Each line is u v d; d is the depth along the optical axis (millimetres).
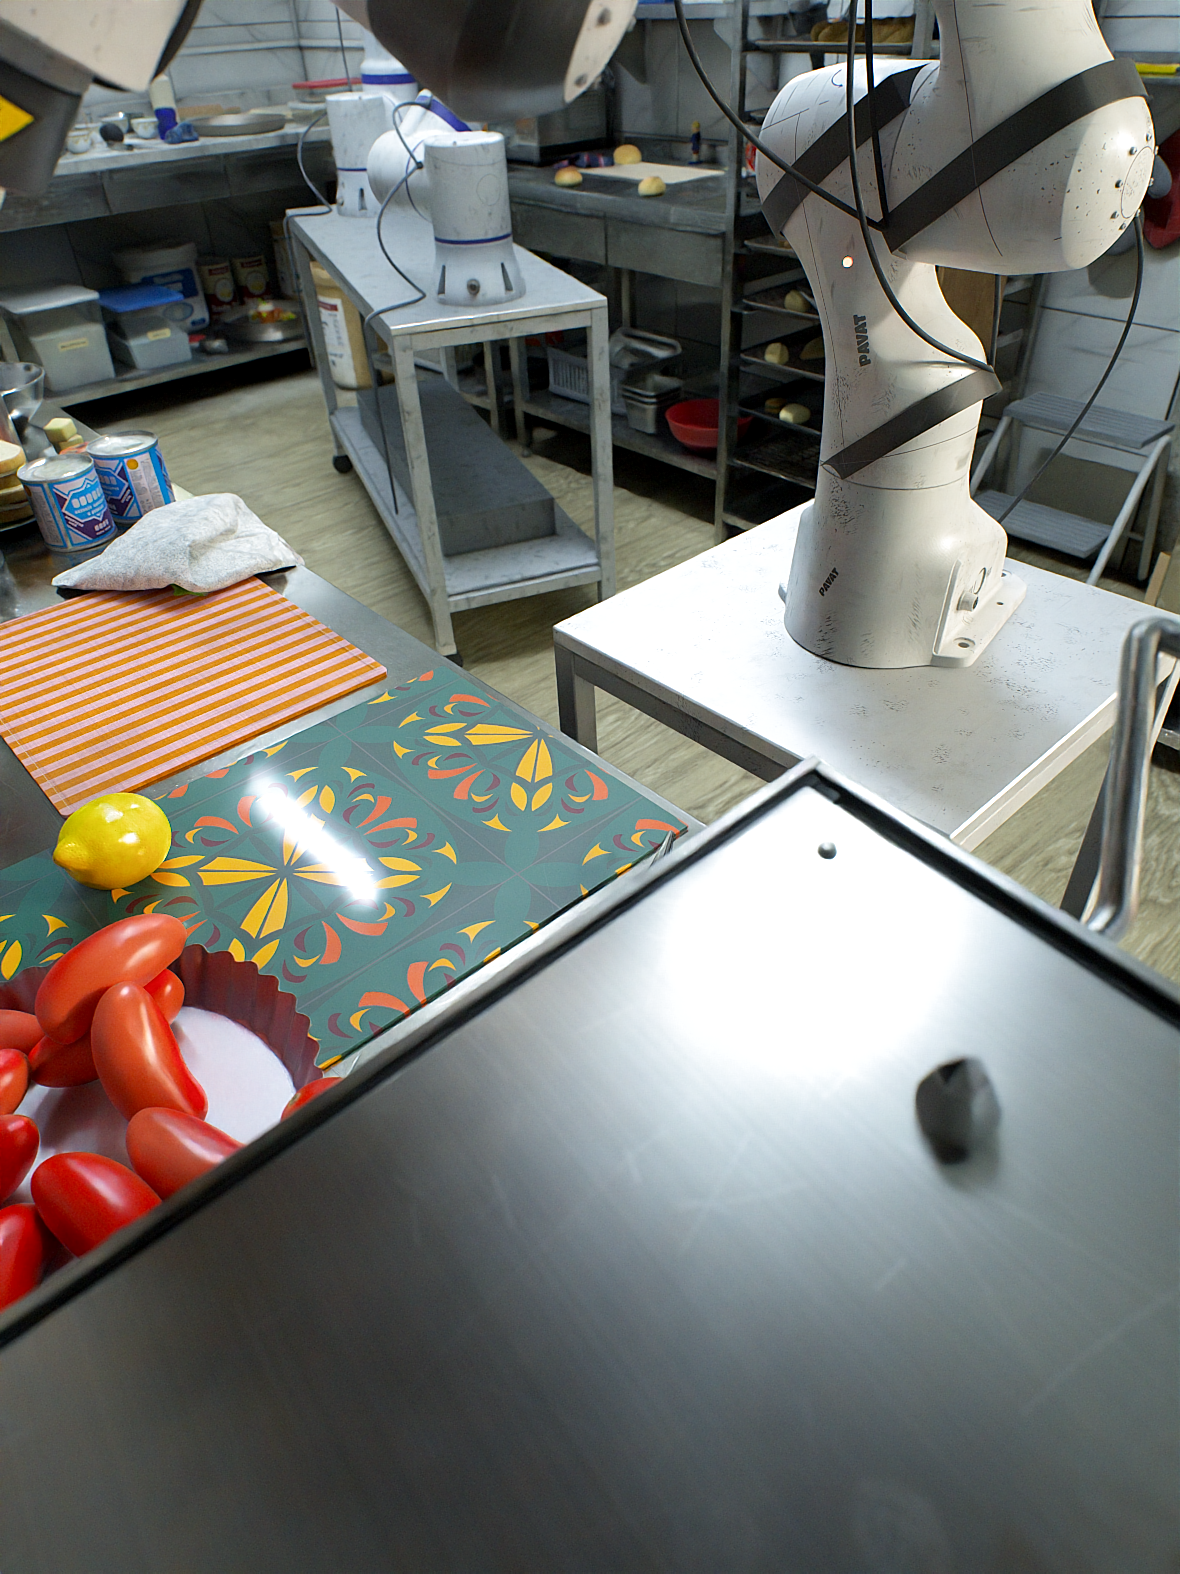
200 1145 479
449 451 2776
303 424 3942
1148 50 2217
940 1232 212
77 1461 203
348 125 2786
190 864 695
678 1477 187
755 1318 205
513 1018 266
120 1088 503
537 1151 238
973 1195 216
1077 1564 170
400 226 2774
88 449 1128
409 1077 257
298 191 4751
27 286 3902
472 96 322
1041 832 1962
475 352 3914
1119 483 2670
